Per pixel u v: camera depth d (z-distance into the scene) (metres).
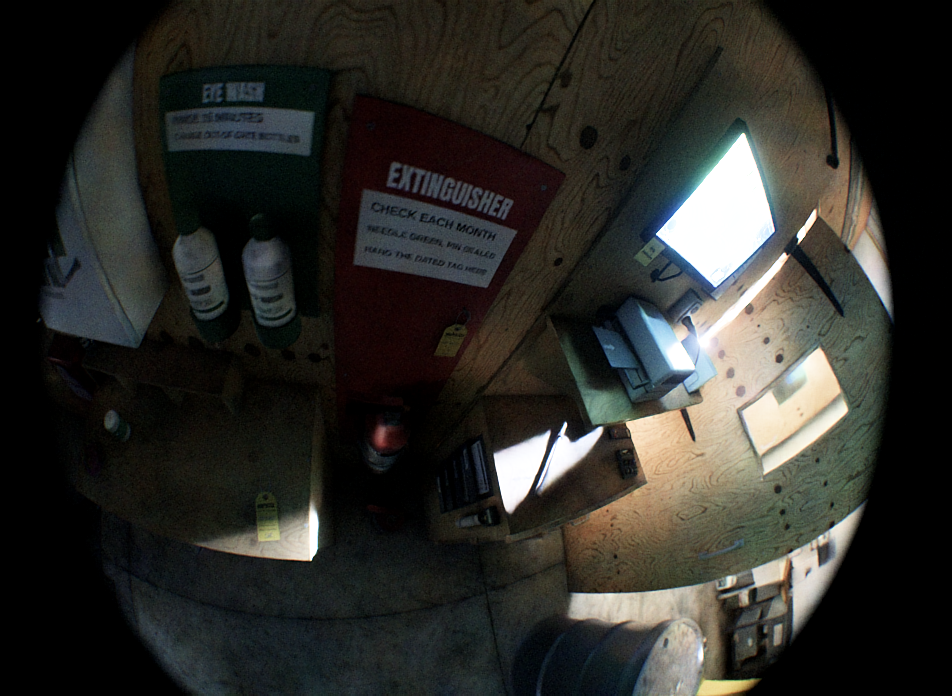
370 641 0.829
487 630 1.031
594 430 0.930
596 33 0.195
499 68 0.231
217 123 0.182
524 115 0.278
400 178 0.306
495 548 1.347
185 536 0.292
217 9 0.085
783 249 0.559
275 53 0.161
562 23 0.189
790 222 0.454
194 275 0.245
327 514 0.819
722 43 0.154
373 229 0.353
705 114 0.251
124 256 0.176
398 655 0.825
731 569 0.518
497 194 0.348
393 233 0.365
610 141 0.310
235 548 0.344
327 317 0.477
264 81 0.174
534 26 0.193
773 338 0.629
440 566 1.190
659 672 0.423
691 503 0.821
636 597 1.340
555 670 0.708
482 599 1.139
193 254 0.230
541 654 0.849
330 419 0.813
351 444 0.989
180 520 0.304
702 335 0.928
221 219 0.270
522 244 0.423
